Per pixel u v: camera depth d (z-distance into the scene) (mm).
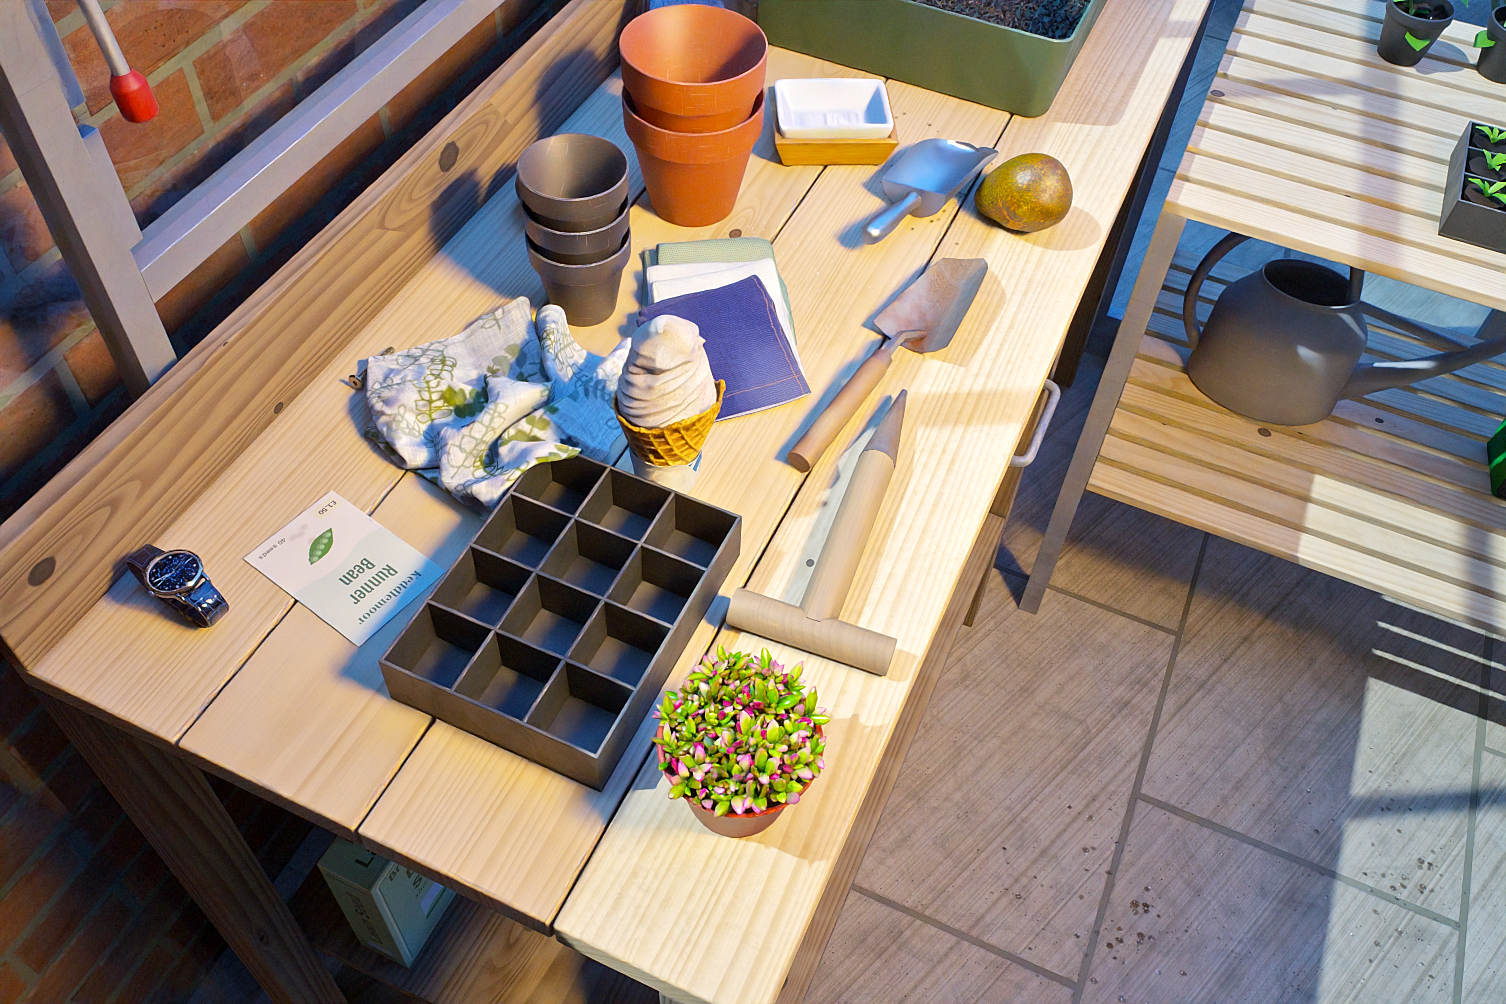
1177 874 1744
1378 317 1720
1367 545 1703
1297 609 2040
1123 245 2200
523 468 933
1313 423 1839
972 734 1868
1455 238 1371
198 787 1055
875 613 931
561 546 909
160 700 860
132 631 894
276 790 823
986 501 1004
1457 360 1707
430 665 882
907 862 1737
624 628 886
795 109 1295
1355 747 1883
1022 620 2002
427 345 1083
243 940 1239
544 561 890
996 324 1137
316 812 816
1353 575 1670
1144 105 1370
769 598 904
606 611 879
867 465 983
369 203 1050
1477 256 1357
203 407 939
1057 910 1703
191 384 918
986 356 1110
